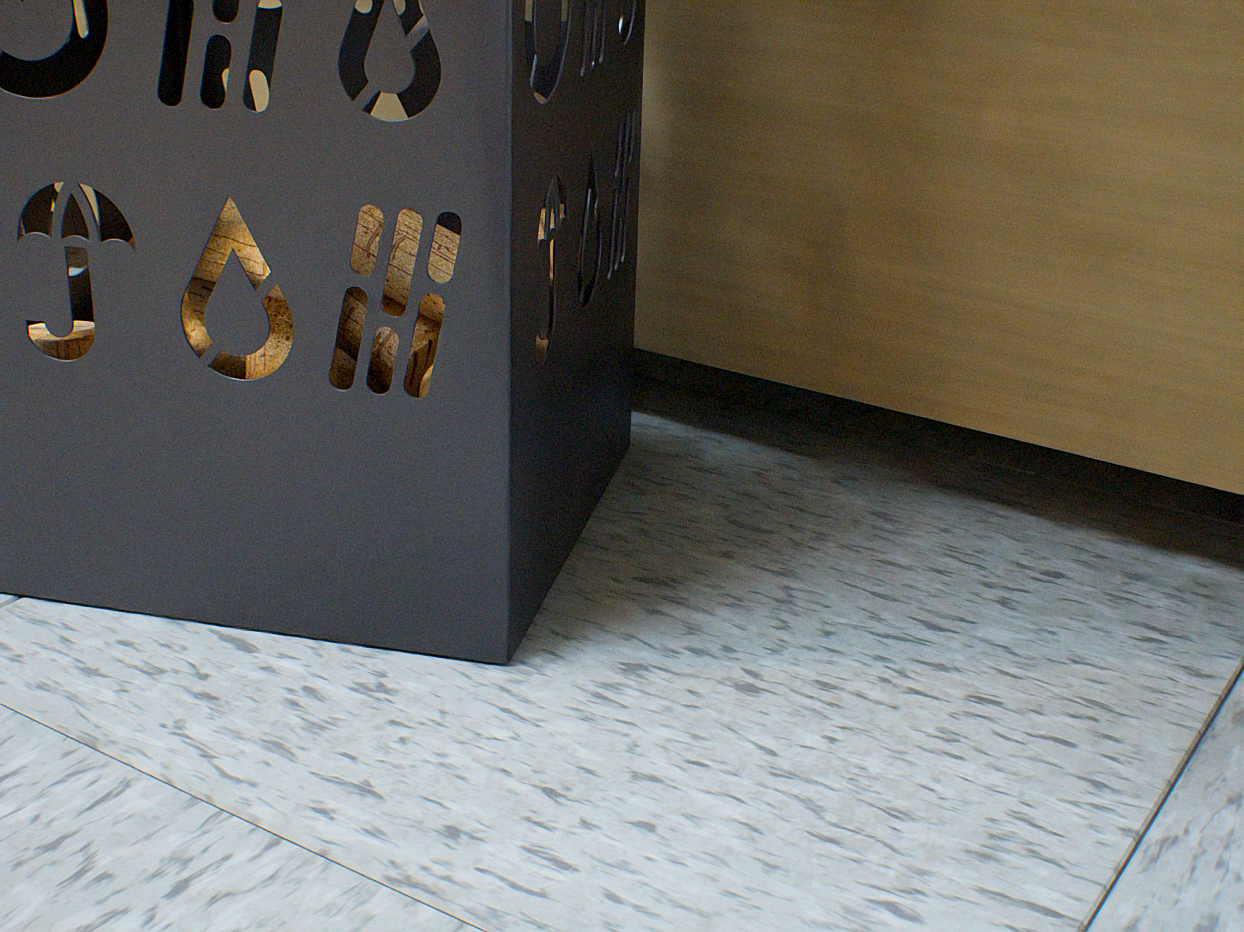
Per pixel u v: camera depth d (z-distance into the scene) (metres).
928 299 0.538
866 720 0.438
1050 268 0.512
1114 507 0.565
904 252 0.537
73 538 0.473
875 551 0.530
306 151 0.413
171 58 0.566
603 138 0.500
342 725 0.429
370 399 0.436
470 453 0.435
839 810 0.401
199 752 0.416
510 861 0.380
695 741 0.427
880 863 0.382
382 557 0.453
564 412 0.490
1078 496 0.573
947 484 0.579
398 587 0.456
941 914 0.366
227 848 0.380
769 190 0.556
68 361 0.451
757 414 0.634
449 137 0.404
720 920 0.362
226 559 0.464
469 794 0.403
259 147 0.415
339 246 0.421
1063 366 0.520
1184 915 0.366
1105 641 0.480
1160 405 0.507
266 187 0.419
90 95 0.420
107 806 0.393
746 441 0.609
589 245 0.498
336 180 0.414
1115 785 0.413
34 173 0.431
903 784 0.412
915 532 0.543
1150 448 0.513
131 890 0.365
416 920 0.359
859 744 0.428
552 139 0.440
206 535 0.463
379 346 0.467
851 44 0.523
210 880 0.369
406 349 0.428
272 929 0.355
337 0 0.396
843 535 0.540
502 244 0.411
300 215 0.420
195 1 0.404
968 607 0.497
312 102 0.408
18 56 0.420
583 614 0.487
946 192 0.523
